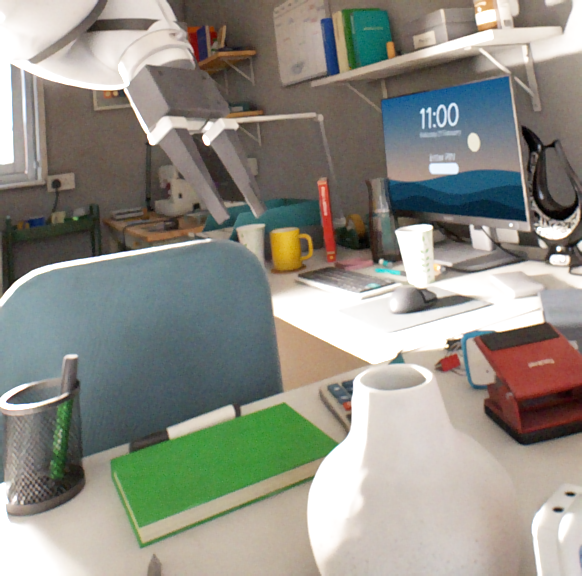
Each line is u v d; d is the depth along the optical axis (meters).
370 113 2.260
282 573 0.504
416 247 1.340
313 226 1.916
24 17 0.601
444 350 0.943
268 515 0.584
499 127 1.370
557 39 1.514
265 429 0.718
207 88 0.679
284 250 1.632
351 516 0.431
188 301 0.927
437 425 0.462
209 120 0.661
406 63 1.732
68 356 0.707
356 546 0.417
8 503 0.643
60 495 0.646
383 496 0.433
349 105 2.389
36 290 0.874
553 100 1.530
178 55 0.660
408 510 0.421
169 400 0.893
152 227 2.956
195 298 0.930
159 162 4.011
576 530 0.349
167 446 0.706
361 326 1.107
